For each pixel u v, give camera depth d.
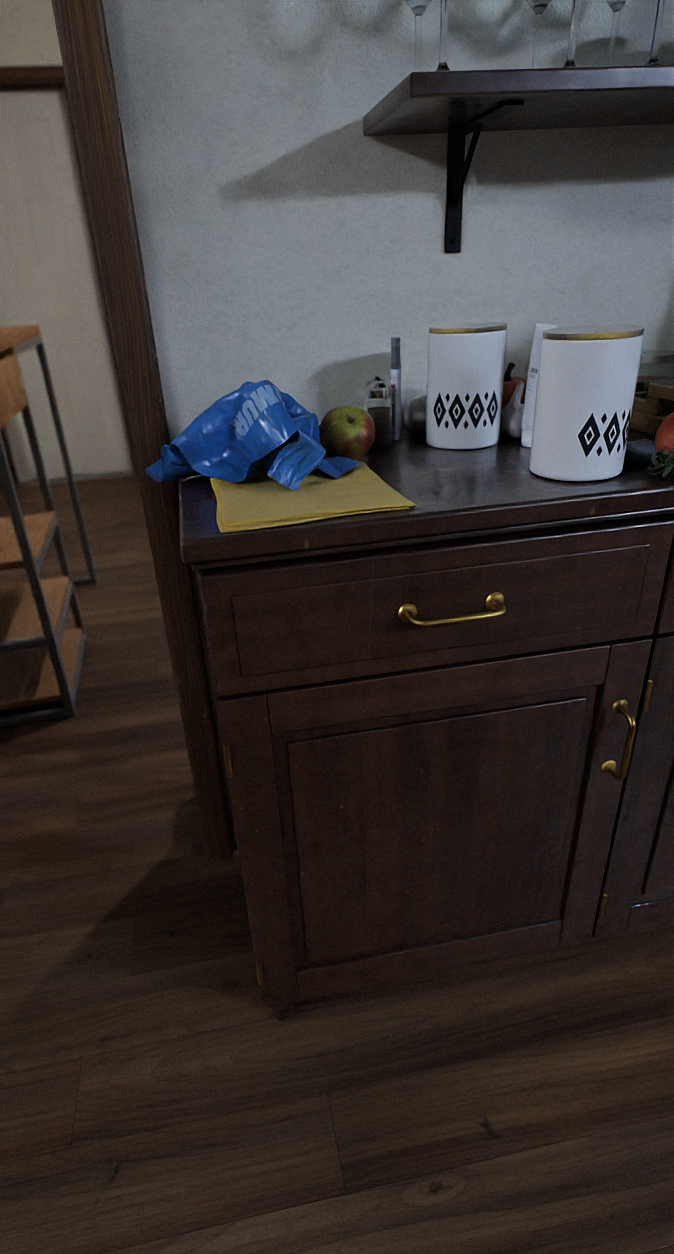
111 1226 0.872
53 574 2.930
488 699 0.807
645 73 0.735
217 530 0.673
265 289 0.954
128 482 4.266
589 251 1.006
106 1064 1.055
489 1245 0.832
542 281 1.014
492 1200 0.872
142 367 0.958
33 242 3.826
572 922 1.034
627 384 0.700
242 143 0.873
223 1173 0.916
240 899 1.323
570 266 1.011
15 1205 0.898
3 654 2.158
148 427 0.997
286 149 0.884
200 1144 0.949
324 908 0.927
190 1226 0.867
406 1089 0.997
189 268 0.926
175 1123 0.975
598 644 0.804
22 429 4.263
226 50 0.827
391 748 0.817
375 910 0.947
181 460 0.796
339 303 0.979
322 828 0.858
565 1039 1.047
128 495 3.994
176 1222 0.871
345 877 0.906
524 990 1.122
